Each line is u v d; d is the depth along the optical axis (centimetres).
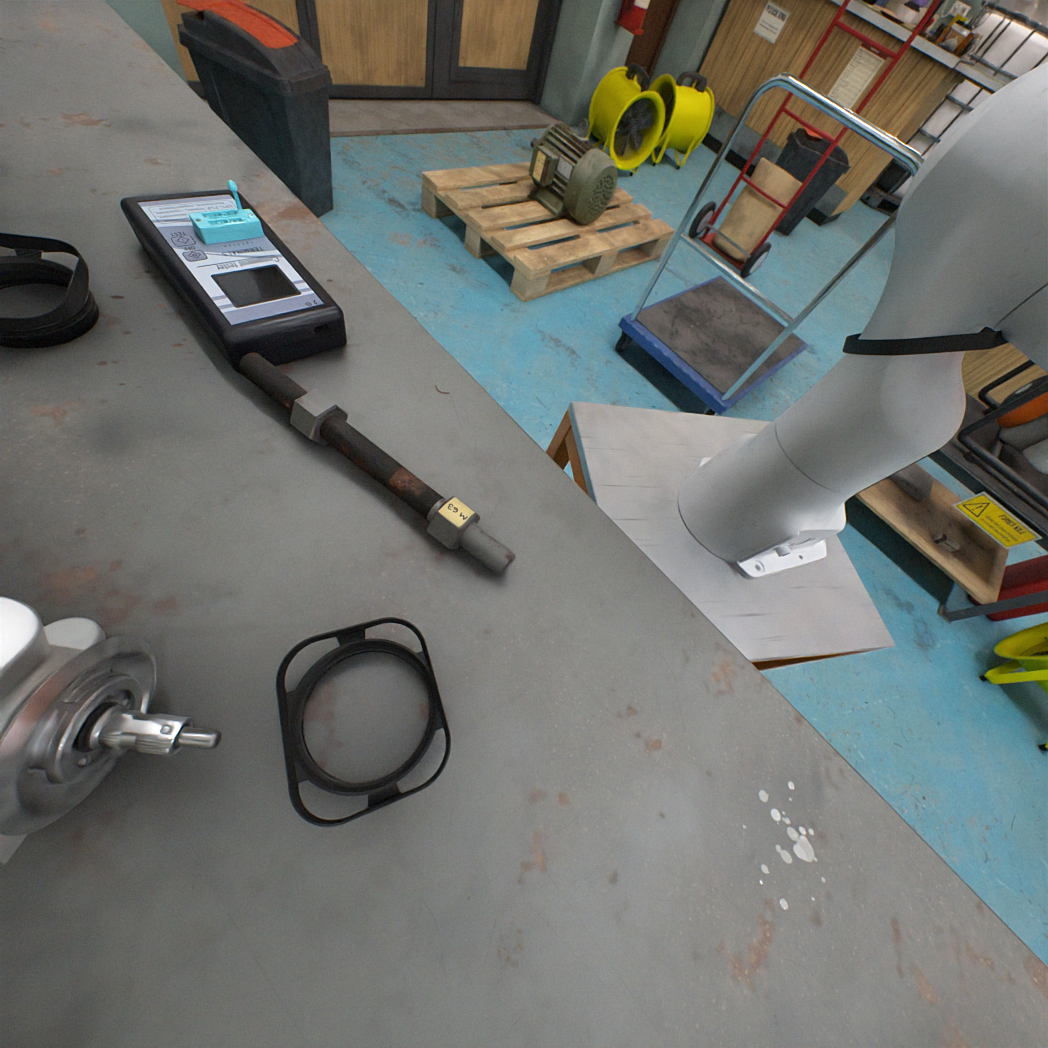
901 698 132.0
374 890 13.7
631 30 256.4
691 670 20.5
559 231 190.8
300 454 20.7
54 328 19.6
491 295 178.6
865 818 19.1
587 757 17.4
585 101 290.1
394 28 220.7
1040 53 304.9
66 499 17.0
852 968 16.1
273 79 130.1
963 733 131.6
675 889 15.9
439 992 13.0
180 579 16.7
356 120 222.5
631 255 223.5
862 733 122.4
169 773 13.8
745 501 43.6
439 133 240.1
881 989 16.0
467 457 23.2
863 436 33.1
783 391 201.1
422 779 15.5
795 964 15.7
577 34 263.8
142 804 13.3
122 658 12.6
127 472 18.2
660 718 18.9
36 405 18.5
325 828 14.2
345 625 17.4
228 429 20.4
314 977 12.5
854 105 285.7
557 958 14.1
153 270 23.9
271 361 22.3
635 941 14.8
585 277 200.9
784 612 47.8
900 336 29.2
